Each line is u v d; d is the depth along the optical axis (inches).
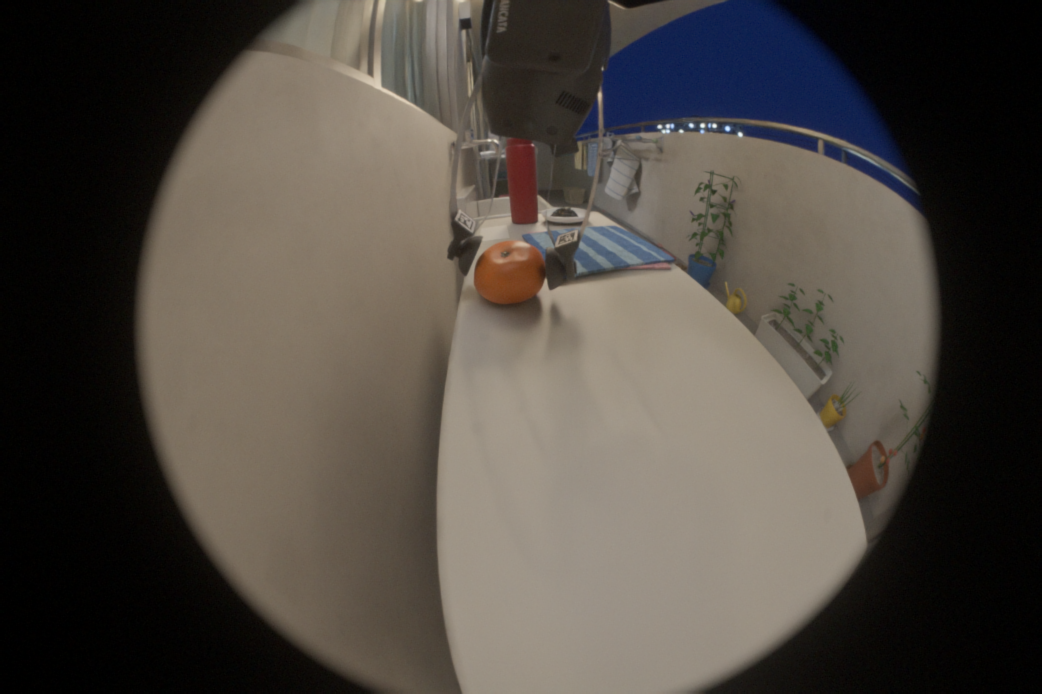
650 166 74.09
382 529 5.20
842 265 17.85
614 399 5.54
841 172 11.04
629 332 7.41
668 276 10.34
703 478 3.63
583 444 4.70
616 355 6.68
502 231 16.35
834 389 20.73
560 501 3.76
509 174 15.46
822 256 22.43
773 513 2.36
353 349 6.82
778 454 3.40
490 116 3.99
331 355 5.58
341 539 3.26
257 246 2.70
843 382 18.57
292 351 3.95
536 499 3.82
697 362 6.18
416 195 13.81
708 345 6.67
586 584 2.41
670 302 8.64
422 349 13.55
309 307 4.76
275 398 3.09
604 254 11.58
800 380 26.26
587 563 2.74
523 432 5.01
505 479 4.16
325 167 4.72
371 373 7.75
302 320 4.44
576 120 3.97
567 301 8.93
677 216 68.17
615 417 5.15
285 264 3.75
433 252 17.63
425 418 12.06
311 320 4.82
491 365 6.62
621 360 6.51
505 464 4.42
